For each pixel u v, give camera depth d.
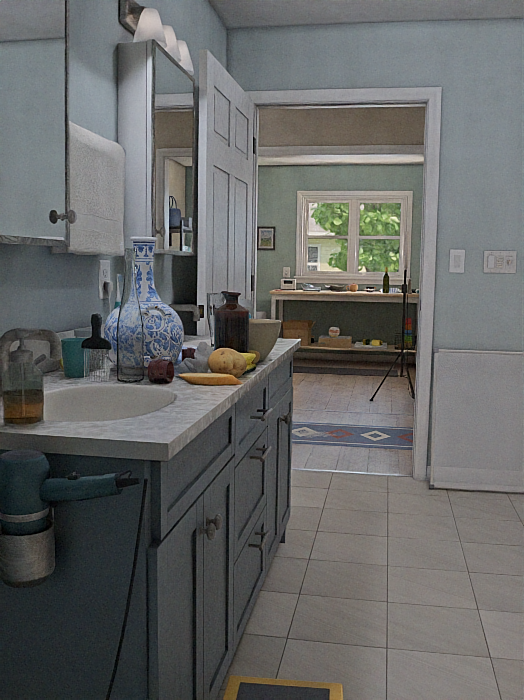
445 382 3.704
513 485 3.599
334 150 5.387
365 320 8.792
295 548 2.870
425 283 3.709
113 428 1.222
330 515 3.265
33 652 1.226
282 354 2.349
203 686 1.519
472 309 3.690
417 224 8.550
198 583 1.447
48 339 1.470
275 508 2.544
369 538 2.988
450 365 3.708
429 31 3.571
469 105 3.578
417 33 3.583
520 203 3.588
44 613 1.213
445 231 3.670
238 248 3.495
